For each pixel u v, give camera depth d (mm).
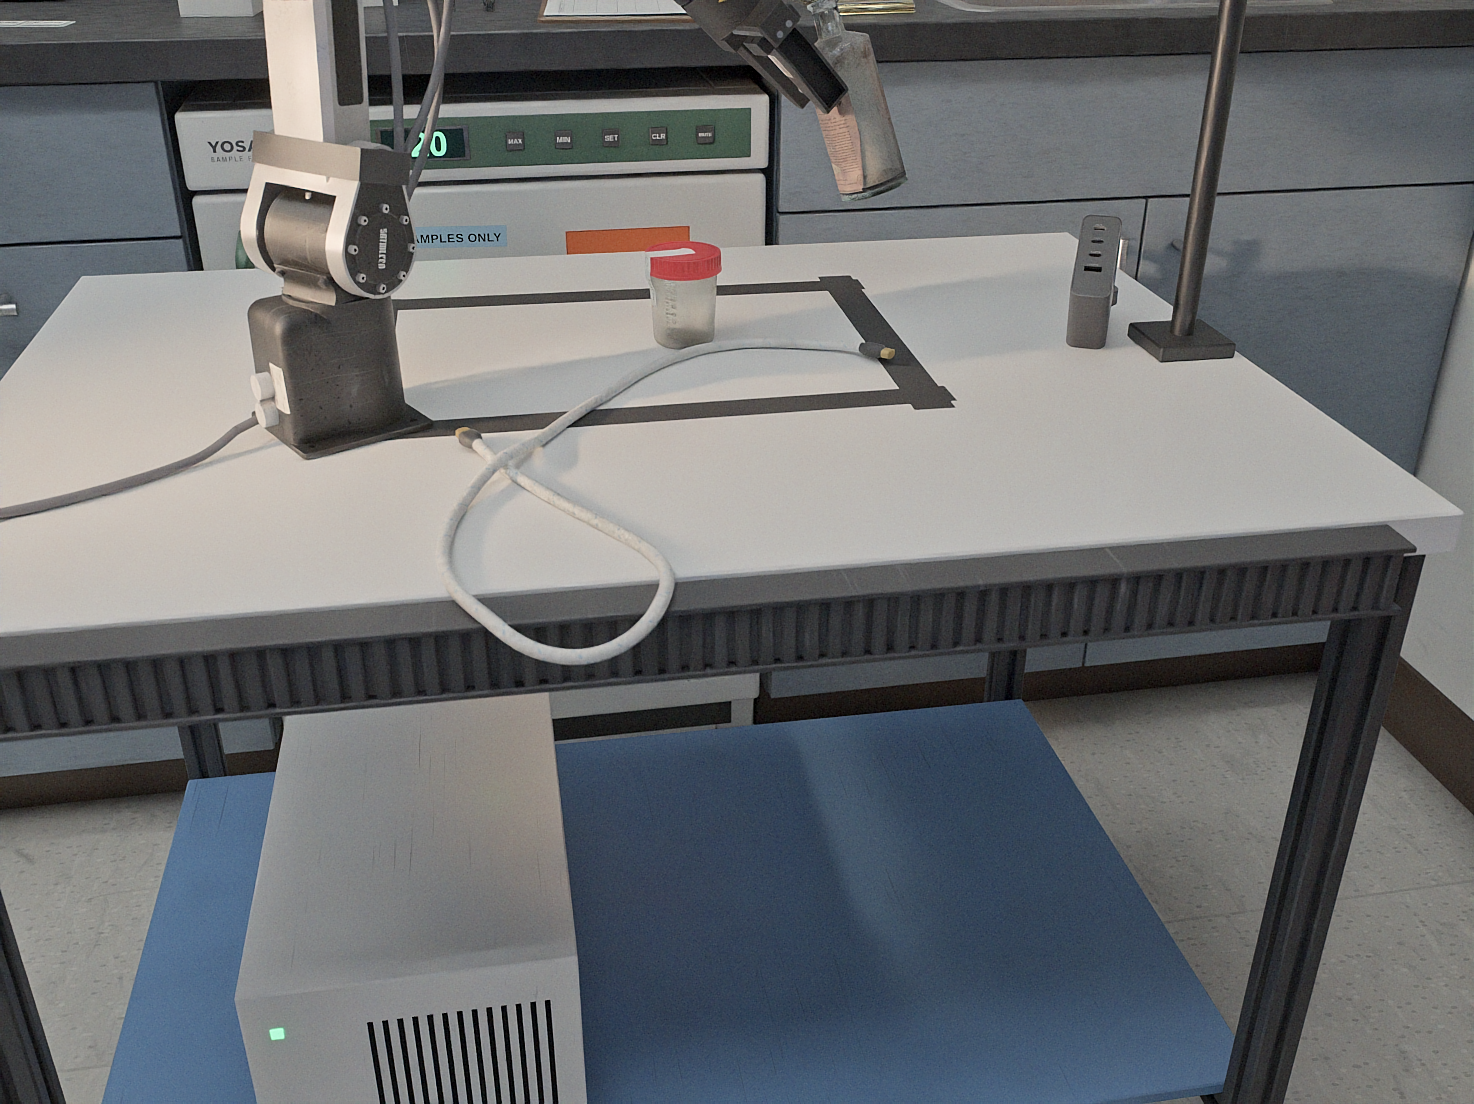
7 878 1650
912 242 1343
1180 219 1602
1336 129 1586
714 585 761
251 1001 944
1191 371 1041
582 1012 1167
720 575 769
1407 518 831
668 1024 1156
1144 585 784
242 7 1431
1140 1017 1164
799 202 1511
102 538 800
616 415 962
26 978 860
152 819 1747
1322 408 1753
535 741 1199
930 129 1501
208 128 1366
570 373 1033
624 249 1495
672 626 744
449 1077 1006
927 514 831
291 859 1064
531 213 1461
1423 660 1856
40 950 1547
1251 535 815
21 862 1675
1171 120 1546
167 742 1670
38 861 1677
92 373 1029
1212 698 1991
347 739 1200
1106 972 1209
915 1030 1151
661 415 962
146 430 937
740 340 1076
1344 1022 1463
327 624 723
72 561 776
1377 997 1494
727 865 1329
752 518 825
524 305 1171
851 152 1131
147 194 1387
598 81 1514
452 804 1123
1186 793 1800
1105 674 1985
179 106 1444
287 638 711
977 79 1486
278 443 919
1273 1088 1069
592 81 1514
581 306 1170
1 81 1296
